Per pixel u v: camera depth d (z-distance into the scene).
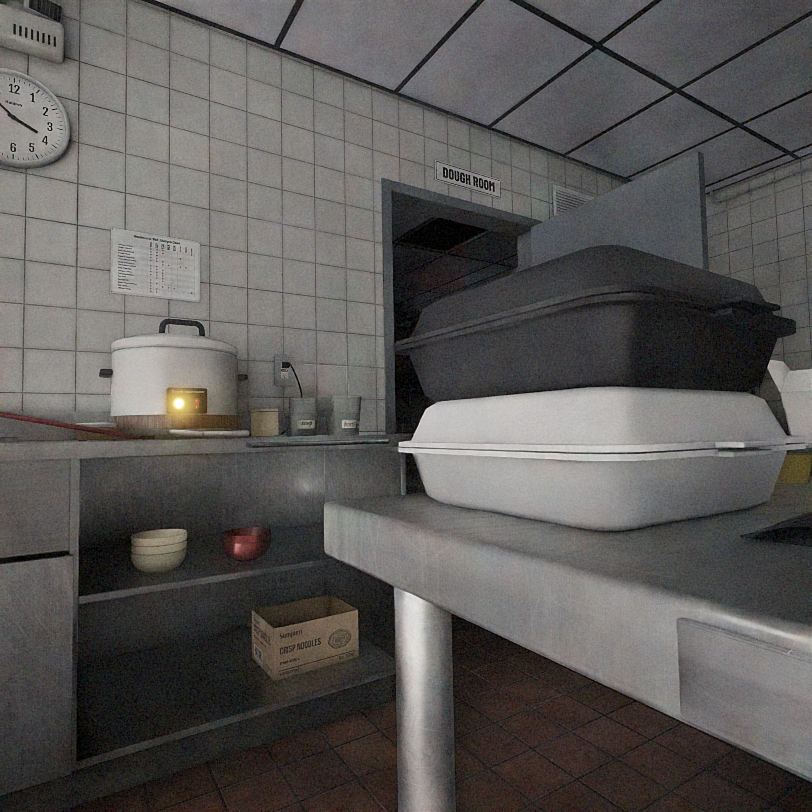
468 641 2.279
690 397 0.288
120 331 1.955
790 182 3.415
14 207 1.805
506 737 1.565
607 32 2.269
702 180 2.274
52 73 1.883
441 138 2.796
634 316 0.252
